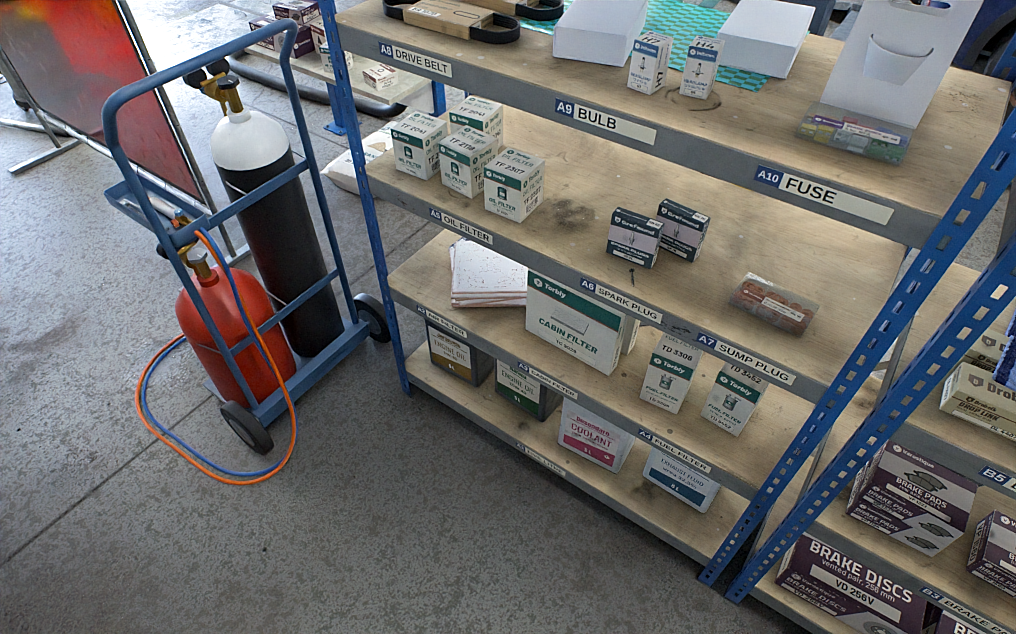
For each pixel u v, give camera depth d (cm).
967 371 89.5
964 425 89.1
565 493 177.0
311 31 253.2
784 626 150.8
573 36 96.2
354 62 252.7
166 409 200.2
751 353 100.1
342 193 281.1
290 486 180.3
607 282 111.6
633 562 162.8
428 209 130.7
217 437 192.4
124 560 165.8
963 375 89.0
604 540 167.2
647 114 86.5
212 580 161.7
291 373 198.0
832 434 129.4
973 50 265.8
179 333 223.4
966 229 68.4
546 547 166.2
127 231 265.5
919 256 73.5
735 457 126.2
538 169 120.4
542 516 172.4
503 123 151.1
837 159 77.9
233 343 170.9
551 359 145.3
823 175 75.5
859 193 73.6
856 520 116.2
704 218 108.7
